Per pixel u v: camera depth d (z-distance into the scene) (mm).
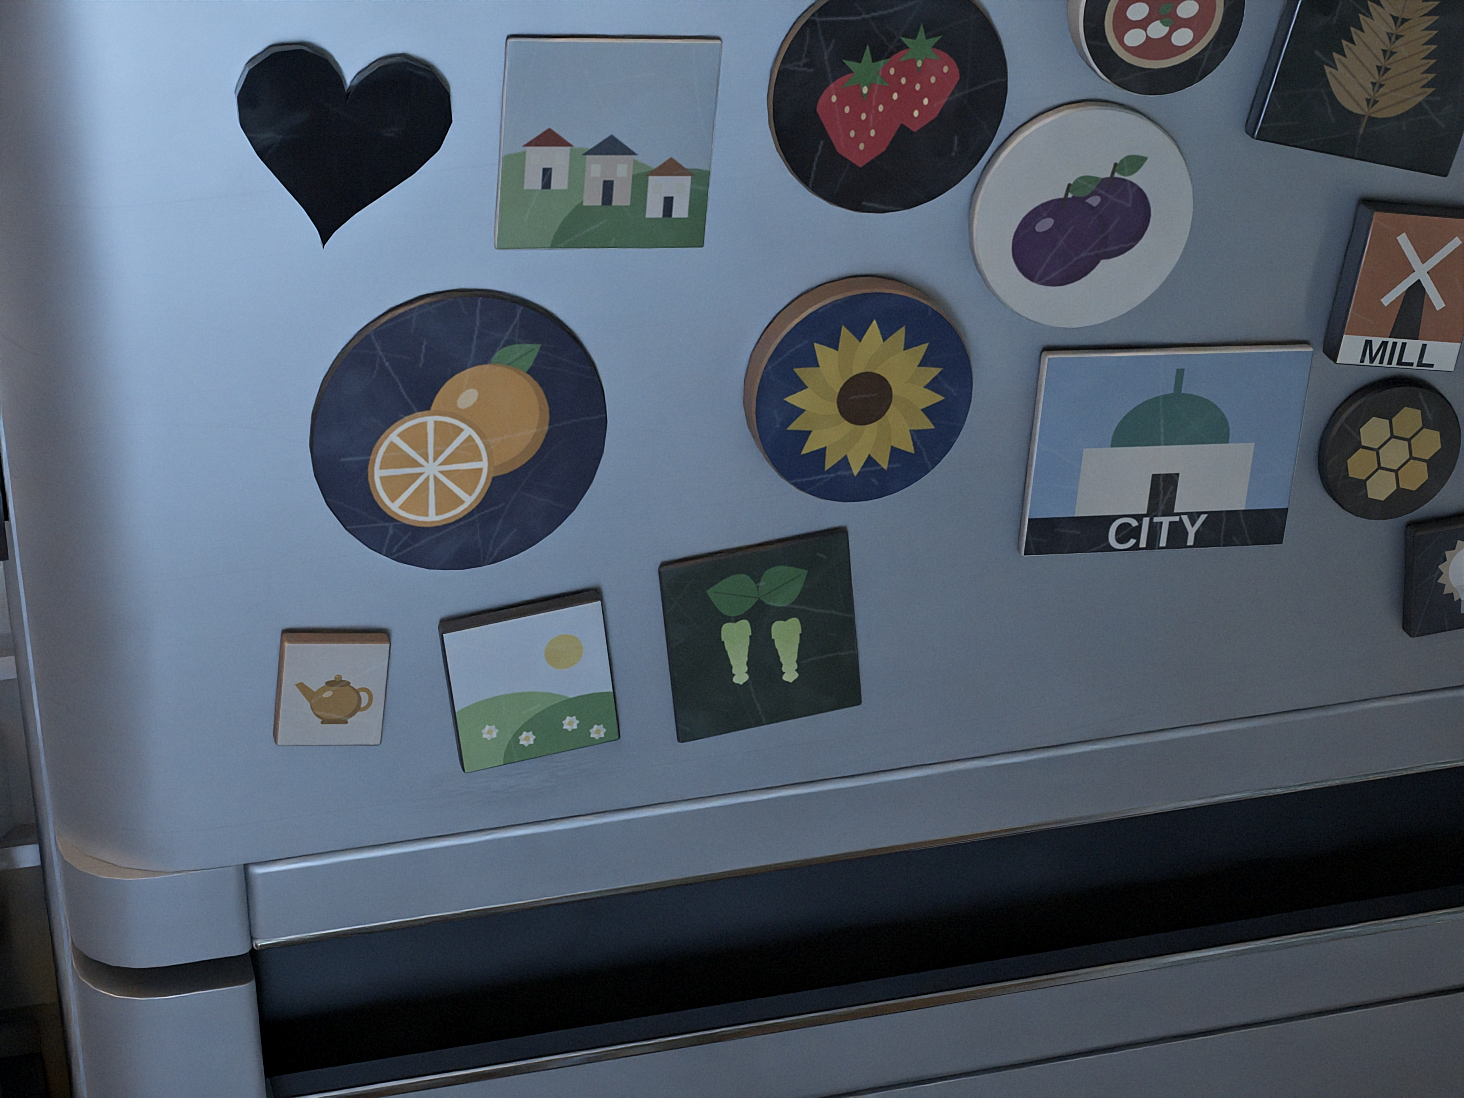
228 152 810
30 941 1671
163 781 882
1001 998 984
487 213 835
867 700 927
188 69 799
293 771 889
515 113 821
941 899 1021
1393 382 922
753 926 1007
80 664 873
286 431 846
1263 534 930
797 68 835
